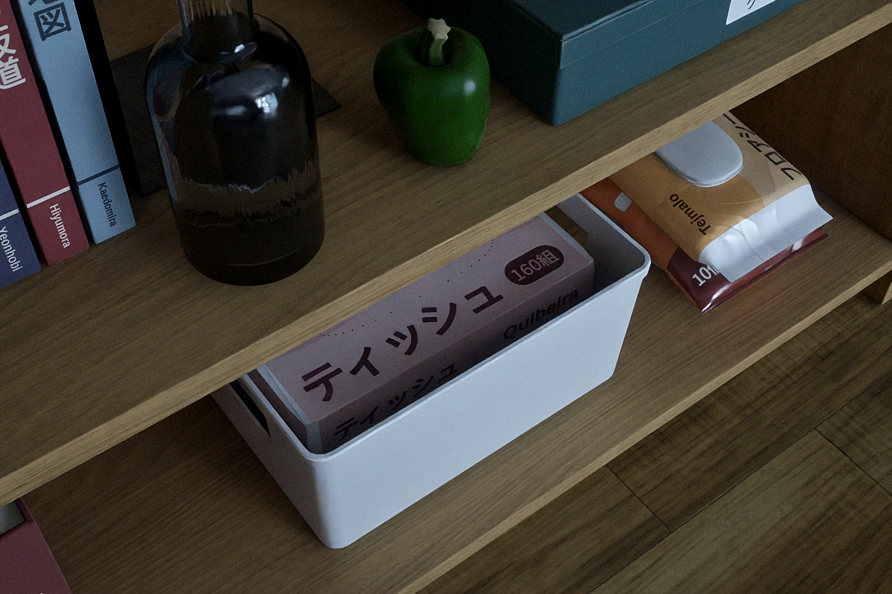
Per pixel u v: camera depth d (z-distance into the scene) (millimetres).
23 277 497
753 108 972
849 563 800
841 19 630
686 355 835
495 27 567
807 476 846
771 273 889
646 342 842
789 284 882
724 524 819
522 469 770
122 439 461
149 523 740
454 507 750
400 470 702
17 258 489
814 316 869
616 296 731
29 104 446
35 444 442
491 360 678
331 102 576
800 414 882
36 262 497
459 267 754
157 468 767
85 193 490
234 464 770
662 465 851
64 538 732
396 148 556
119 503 749
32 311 486
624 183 856
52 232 492
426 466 722
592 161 552
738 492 836
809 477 845
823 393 896
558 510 825
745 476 845
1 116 441
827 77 890
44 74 441
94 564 720
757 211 825
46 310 487
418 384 717
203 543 731
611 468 848
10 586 468
